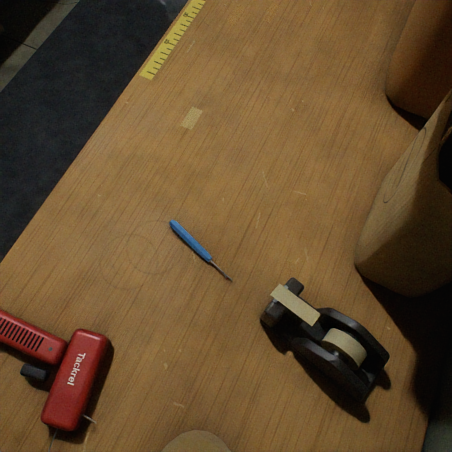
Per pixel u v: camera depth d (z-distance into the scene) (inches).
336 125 27.64
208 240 24.25
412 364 21.80
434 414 20.80
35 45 76.62
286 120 27.71
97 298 22.77
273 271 23.61
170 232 24.39
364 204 25.40
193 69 29.23
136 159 26.27
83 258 23.65
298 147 26.90
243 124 27.50
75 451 19.88
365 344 20.04
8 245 61.21
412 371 21.66
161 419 20.51
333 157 26.66
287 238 24.41
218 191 25.52
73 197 25.13
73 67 74.58
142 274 23.36
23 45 76.55
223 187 25.63
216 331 22.23
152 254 23.83
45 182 65.41
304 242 24.34
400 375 21.57
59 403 19.59
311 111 28.05
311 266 23.77
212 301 22.86
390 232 19.09
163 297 22.88
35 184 65.23
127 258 23.71
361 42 30.60
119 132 27.03
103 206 24.94
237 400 20.93
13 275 23.17
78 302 22.66
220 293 23.04
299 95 28.55
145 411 20.63
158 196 25.29
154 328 22.22
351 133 27.42
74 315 22.39
